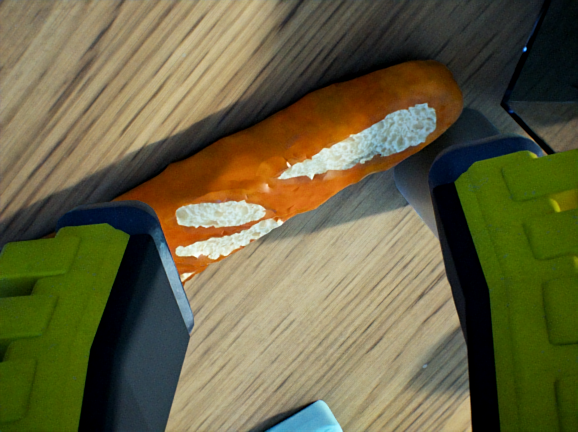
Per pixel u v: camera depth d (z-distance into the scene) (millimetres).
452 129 468
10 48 379
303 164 428
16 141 401
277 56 424
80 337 142
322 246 495
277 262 490
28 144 404
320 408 555
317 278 506
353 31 431
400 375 574
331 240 495
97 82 400
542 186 142
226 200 422
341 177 437
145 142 424
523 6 457
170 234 420
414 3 435
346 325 534
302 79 435
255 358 522
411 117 435
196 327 494
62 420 132
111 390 137
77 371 138
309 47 427
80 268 151
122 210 158
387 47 442
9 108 392
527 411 117
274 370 533
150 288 154
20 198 417
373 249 509
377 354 556
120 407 139
